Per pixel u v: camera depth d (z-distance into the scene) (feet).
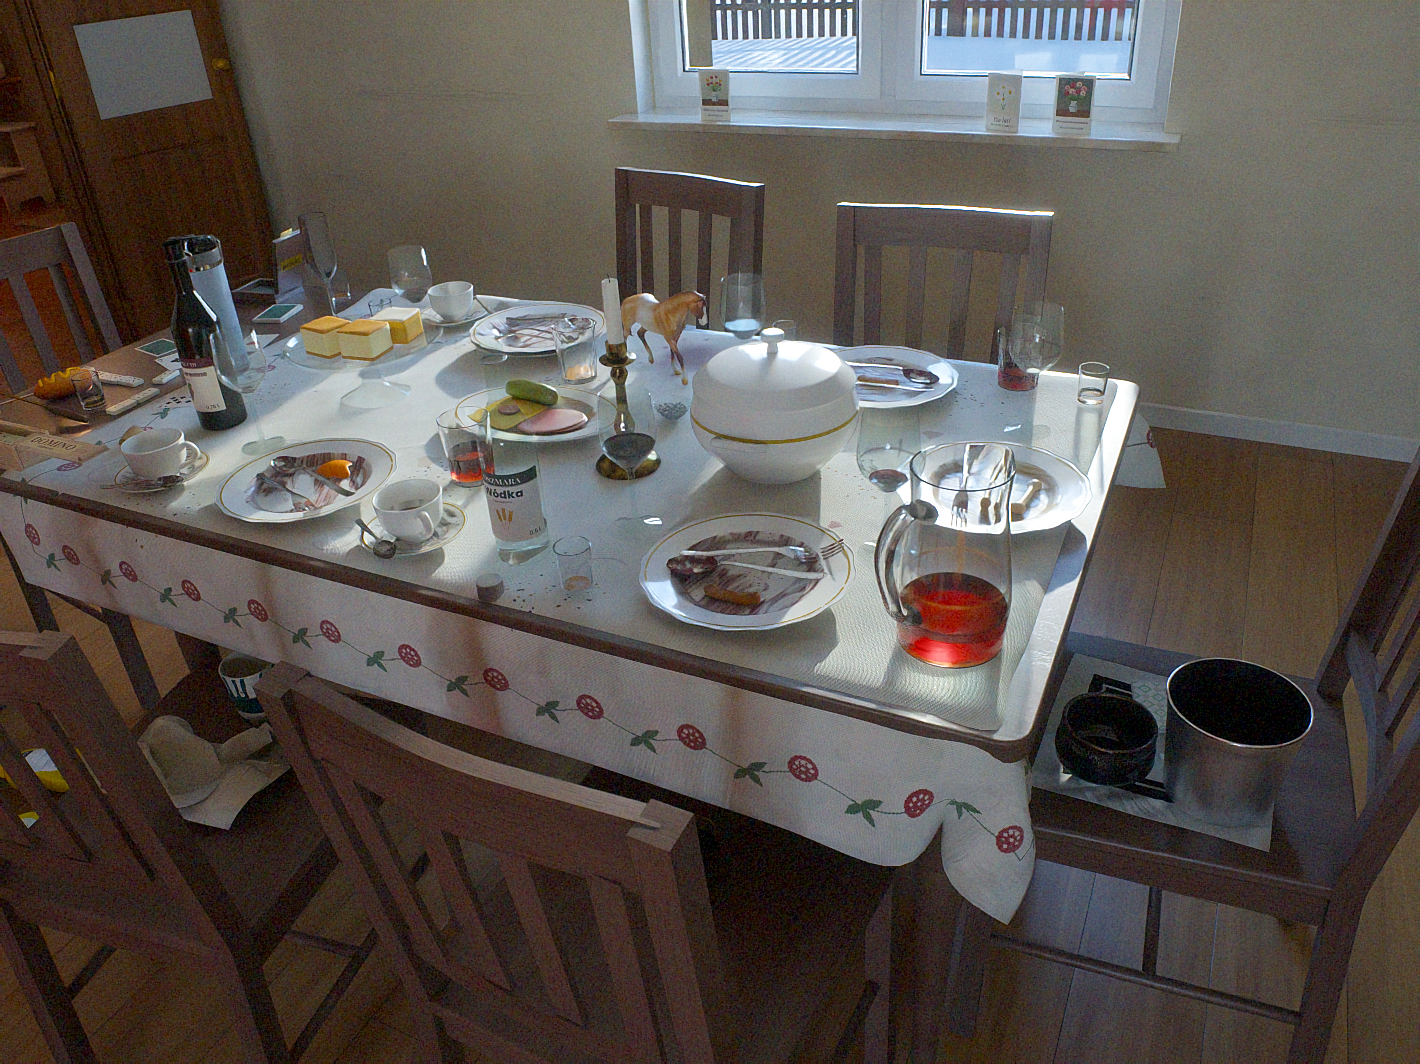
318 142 13.455
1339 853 3.965
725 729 3.720
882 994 4.663
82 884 4.293
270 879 4.274
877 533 4.383
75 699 3.181
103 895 4.238
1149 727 4.456
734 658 3.720
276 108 13.484
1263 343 9.759
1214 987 5.253
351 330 5.462
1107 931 5.581
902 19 10.084
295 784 4.741
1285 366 9.770
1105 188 9.717
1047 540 4.234
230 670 5.058
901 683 3.537
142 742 4.897
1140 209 9.672
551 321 6.640
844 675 3.593
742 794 3.839
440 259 13.511
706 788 3.910
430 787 2.676
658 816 2.412
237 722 5.130
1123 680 5.030
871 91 10.538
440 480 5.003
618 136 11.606
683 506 4.658
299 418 5.706
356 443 5.232
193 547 4.728
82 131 12.107
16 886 4.297
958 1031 5.120
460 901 3.084
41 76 11.905
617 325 4.650
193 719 5.165
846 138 10.538
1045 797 4.428
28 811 6.778
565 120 11.790
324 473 5.055
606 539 4.449
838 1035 5.167
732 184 7.529
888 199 10.653
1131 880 4.321
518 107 11.966
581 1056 3.545
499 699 4.216
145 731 4.916
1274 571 8.308
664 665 3.778
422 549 4.388
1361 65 8.405
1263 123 8.910
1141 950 5.467
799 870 4.177
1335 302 9.327
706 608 3.952
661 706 3.813
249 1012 4.122
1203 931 5.539
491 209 12.800
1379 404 9.565
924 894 4.076
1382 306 9.175
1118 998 5.239
